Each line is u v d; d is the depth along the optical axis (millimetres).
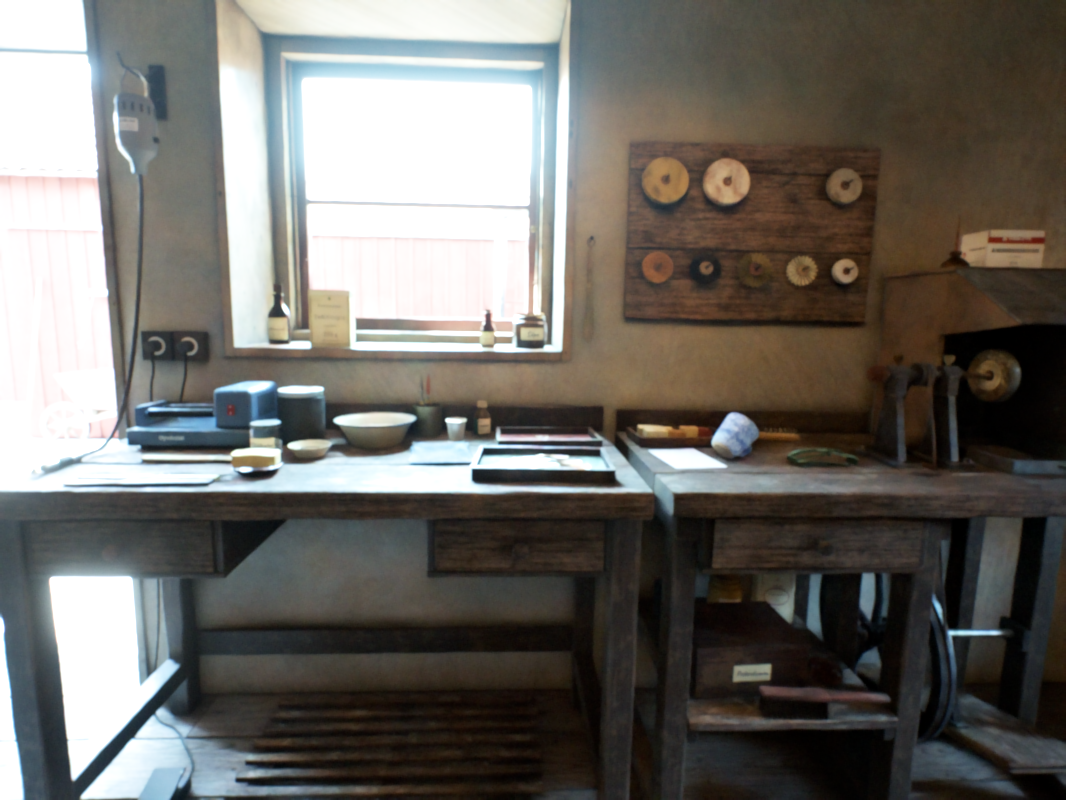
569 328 1682
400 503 1102
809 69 1624
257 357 1665
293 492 1094
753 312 1689
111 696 1781
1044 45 1643
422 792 1403
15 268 5043
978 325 1349
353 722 1685
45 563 1105
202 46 1545
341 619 1786
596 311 1690
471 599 1796
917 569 1197
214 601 1760
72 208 7024
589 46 1589
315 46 1841
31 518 1075
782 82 1625
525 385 1711
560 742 1619
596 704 1513
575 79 1588
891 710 1293
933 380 1364
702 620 1420
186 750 1561
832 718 1264
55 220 7034
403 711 1685
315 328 1690
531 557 1148
